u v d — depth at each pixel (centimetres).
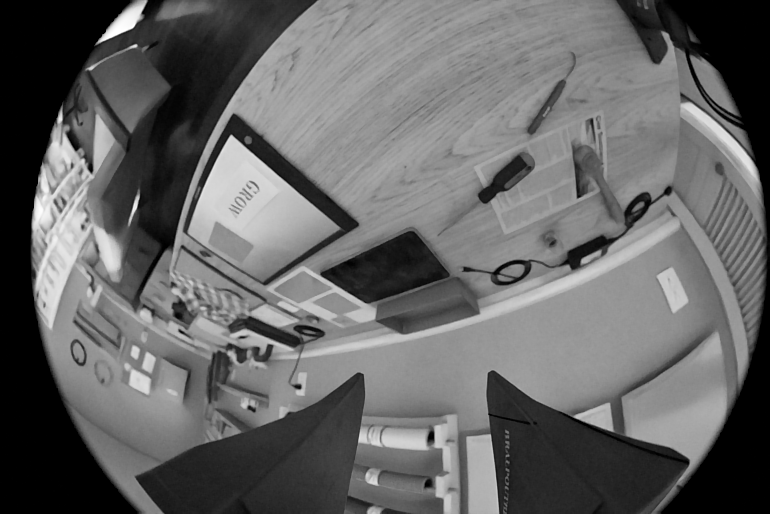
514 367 46.1
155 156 90.9
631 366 26.8
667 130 15.7
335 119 23.9
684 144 19.6
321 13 13.2
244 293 56.1
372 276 48.4
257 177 28.3
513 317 53.5
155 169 99.0
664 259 30.0
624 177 26.6
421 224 37.9
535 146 25.7
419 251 42.0
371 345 74.8
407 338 68.2
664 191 26.1
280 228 36.8
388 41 16.7
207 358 194.0
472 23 14.4
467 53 17.4
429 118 24.1
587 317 40.5
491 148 26.8
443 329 62.6
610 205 29.8
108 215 36.1
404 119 24.2
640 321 30.0
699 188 18.6
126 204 56.7
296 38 15.2
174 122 78.2
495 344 52.6
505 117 23.1
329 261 45.7
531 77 18.4
